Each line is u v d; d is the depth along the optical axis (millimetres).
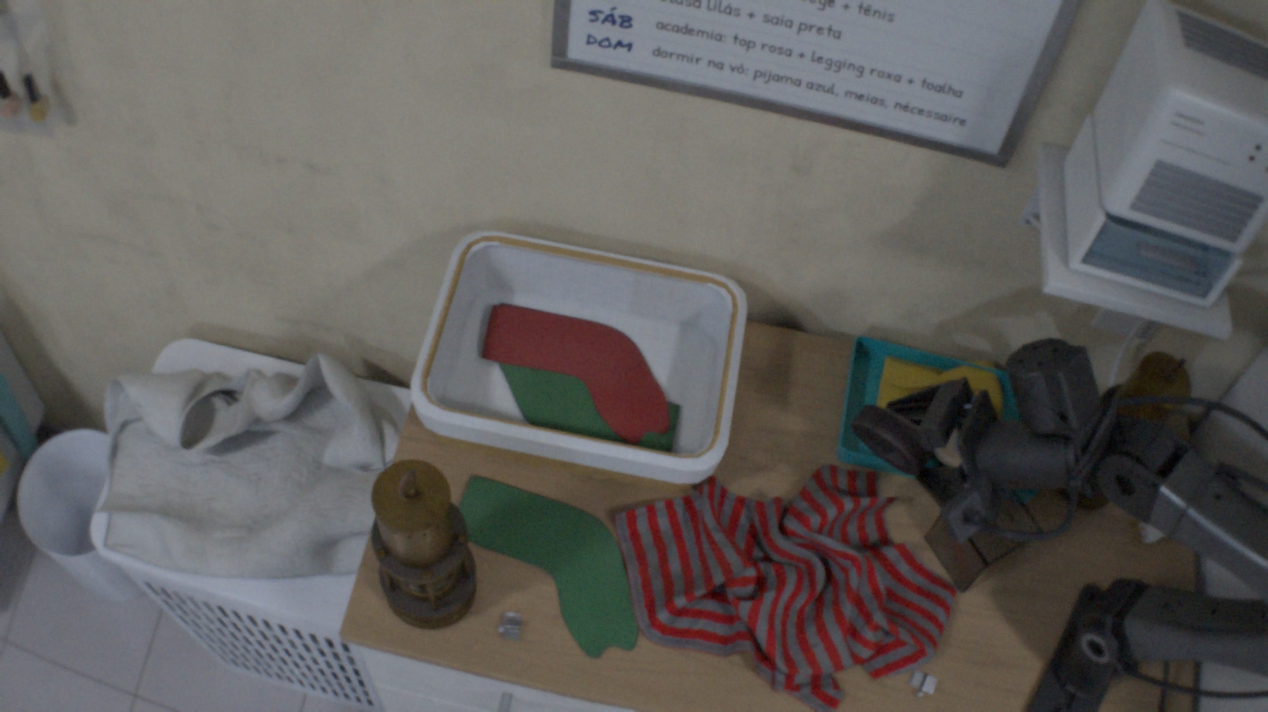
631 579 1127
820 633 1084
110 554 1384
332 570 1399
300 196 1308
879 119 1033
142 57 1150
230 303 1534
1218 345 1203
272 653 1651
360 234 1348
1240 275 1101
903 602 1136
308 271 1433
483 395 1225
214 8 1075
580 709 1146
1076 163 959
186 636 1908
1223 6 838
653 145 1137
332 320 1518
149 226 1417
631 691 1068
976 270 1193
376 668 1180
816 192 1147
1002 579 1165
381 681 1221
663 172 1166
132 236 1444
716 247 1248
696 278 1237
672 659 1090
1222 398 1282
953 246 1170
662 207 1211
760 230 1211
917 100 1004
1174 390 1061
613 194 1208
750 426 1240
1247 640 838
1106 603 1008
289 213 1339
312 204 1317
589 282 1272
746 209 1188
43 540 1780
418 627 1078
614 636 1094
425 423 1142
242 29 1095
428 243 1338
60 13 1105
